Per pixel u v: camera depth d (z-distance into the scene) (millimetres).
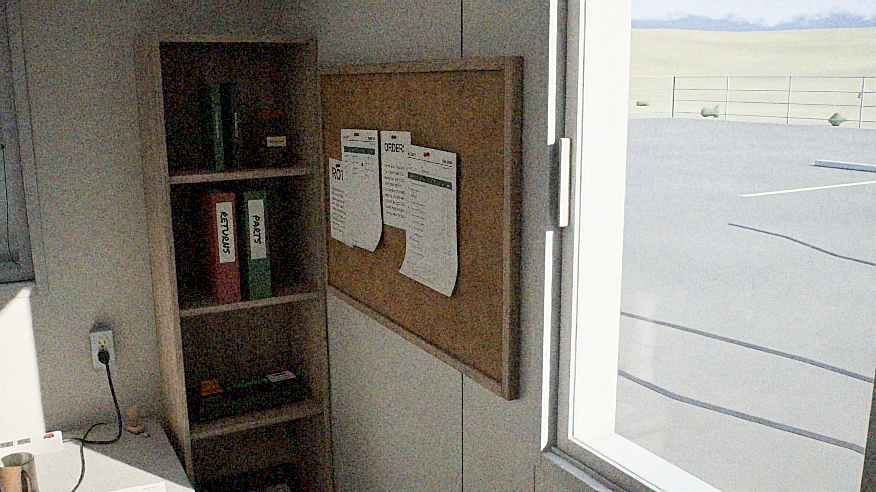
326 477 2351
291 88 2245
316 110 2127
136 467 2012
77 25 2073
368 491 2128
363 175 1861
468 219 1479
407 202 1675
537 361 1346
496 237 1402
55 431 2230
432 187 1571
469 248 1488
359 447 2150
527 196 1335
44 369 2186
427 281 1613
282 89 2315
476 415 1567
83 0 2068
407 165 1655
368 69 1775
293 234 2368
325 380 2286
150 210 2167
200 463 2440
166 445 2136
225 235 2081
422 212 1621
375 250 1869
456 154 1492
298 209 2303
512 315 1382
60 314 2182
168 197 1978
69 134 2112
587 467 1298
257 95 2323
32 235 2104
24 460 1885
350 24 1897
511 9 1315
